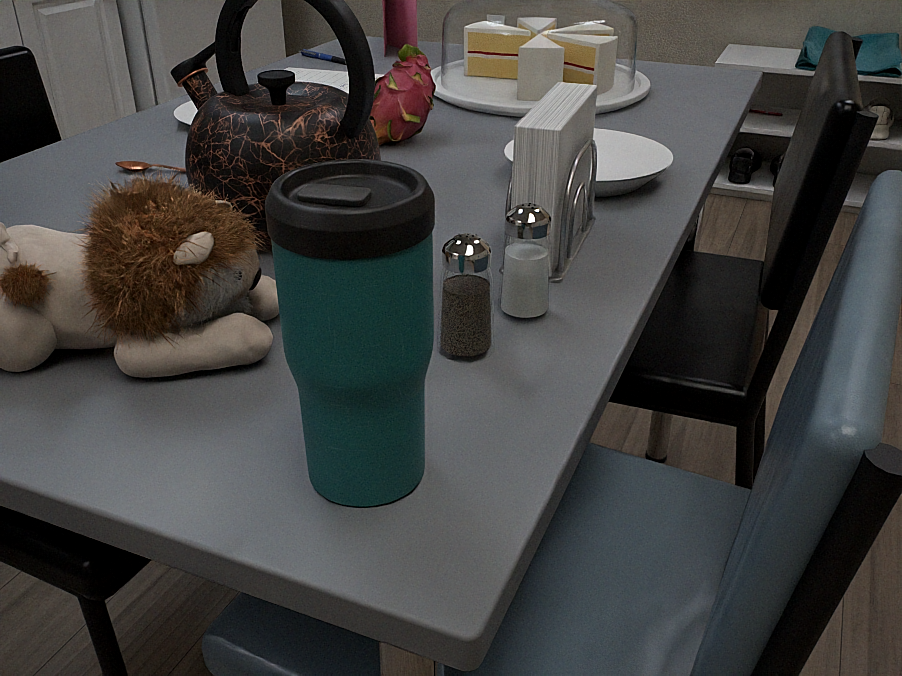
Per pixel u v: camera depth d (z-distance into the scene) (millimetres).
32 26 2448
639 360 1116
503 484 492
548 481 495
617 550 818
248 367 601
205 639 736
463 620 407
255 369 599
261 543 451
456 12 3350
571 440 528
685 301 1259
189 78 782
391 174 440
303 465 507
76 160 986
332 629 736
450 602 416
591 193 811
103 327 564
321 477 473
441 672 533
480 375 592
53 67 2547
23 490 492
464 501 480
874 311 483
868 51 2772
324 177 442
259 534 457
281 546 449
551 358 612
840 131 881
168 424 542
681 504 875
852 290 514
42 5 2474
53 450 519
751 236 2654
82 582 812
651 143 960
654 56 3133
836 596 421
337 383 427
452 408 558
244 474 500
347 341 414
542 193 682
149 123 1115
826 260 2503
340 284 399
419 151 1016
